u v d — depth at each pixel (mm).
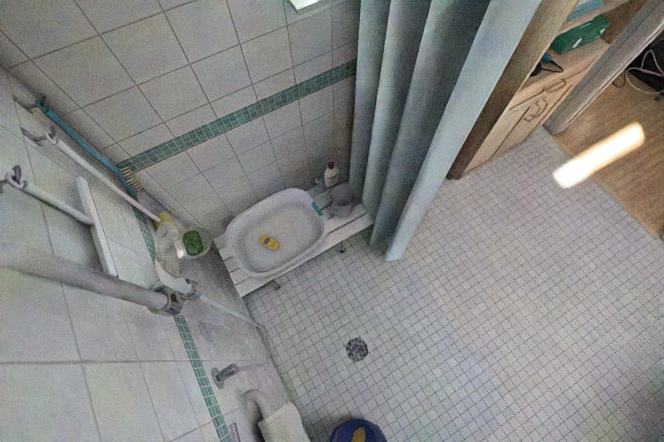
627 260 2076
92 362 503
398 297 1997
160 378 661
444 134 871
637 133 2456
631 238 2133
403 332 1919
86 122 906
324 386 1815
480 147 1883
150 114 987
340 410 1768
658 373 1822
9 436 336
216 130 1174
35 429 366
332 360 1868
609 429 1722
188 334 911
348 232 1687
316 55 1130
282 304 1993
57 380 426
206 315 915
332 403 1781
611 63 1897
